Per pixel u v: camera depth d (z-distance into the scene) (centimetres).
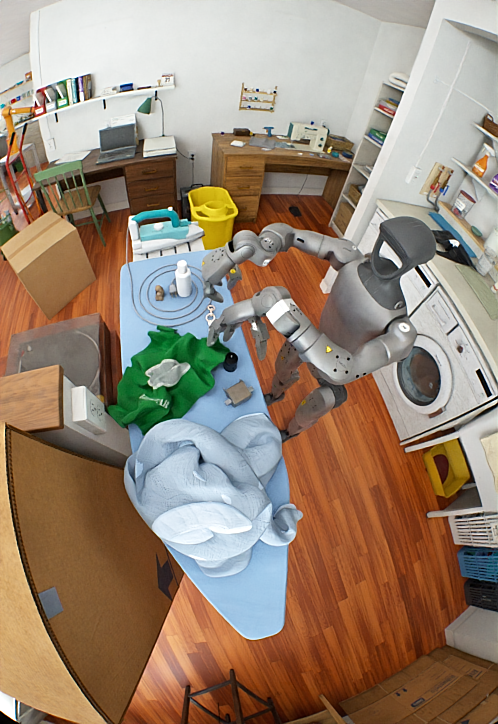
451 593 101.4
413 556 119.1
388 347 53.5
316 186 286.3
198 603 97.5
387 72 137.1
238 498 44.7
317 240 67.4
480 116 80.5
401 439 156.1
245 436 59.5
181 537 42.9
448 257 116.7
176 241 92.3
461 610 91.5
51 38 58.0
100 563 36.4
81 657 13.6
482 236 130.9
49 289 151.0
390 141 104.5
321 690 65.2
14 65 126.4
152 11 76.6
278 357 113.3
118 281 190.4
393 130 99.2
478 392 96.8
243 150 180.4
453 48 45.0
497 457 82.1
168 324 76.2
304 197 289.3
